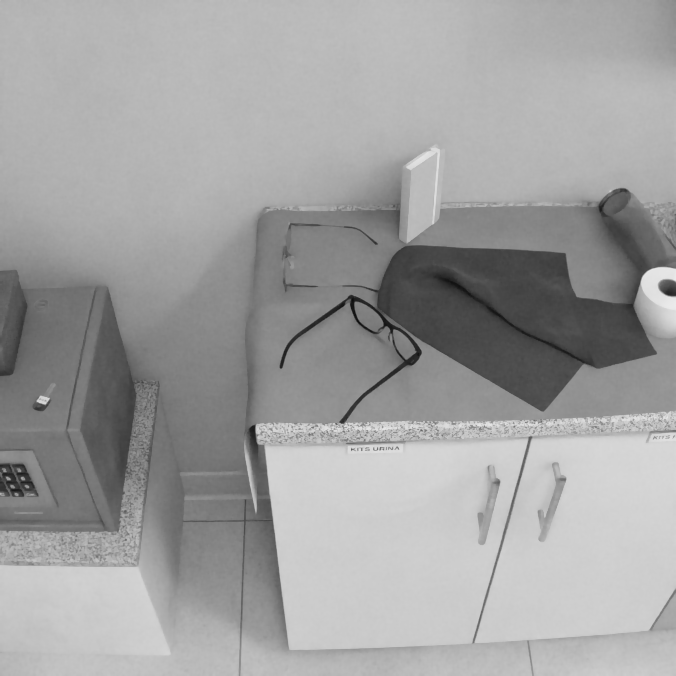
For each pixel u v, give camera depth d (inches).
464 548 57.07
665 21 48.80
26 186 56.30
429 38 49.63
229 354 68.53
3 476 55.85
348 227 54.99
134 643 69.73
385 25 48.99
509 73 51.37
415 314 51.18
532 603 63.53
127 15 47.97
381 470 50.25
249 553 78.24
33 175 55.69
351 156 55.52
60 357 56.22
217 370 69.85
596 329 50.36
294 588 60.46
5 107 51.90
